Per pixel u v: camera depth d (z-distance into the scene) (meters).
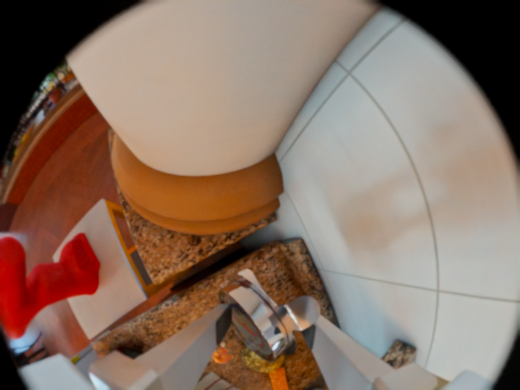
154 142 0.115
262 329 0.076
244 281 0.098
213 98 0.077
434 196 0.064
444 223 0.062
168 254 0.287
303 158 0.177
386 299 0.152
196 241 0.301
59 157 0.672
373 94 0.060
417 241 0.092
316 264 0.291
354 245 0.174
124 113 0.068
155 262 0.280
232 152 0.160
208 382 0.313
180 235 0.293
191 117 0.091
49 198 0.677
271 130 0.144
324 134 0.127
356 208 0.145
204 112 0.089
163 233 0.285
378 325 0.182
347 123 0.098
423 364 0.098
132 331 0.275
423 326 0.101
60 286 0.178
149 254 0.277
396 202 0.099
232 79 0.064
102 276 0.349
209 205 0.221
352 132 0.100
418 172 0.068
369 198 0.124
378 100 0.061
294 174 0.213
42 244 0.654
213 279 0.331
